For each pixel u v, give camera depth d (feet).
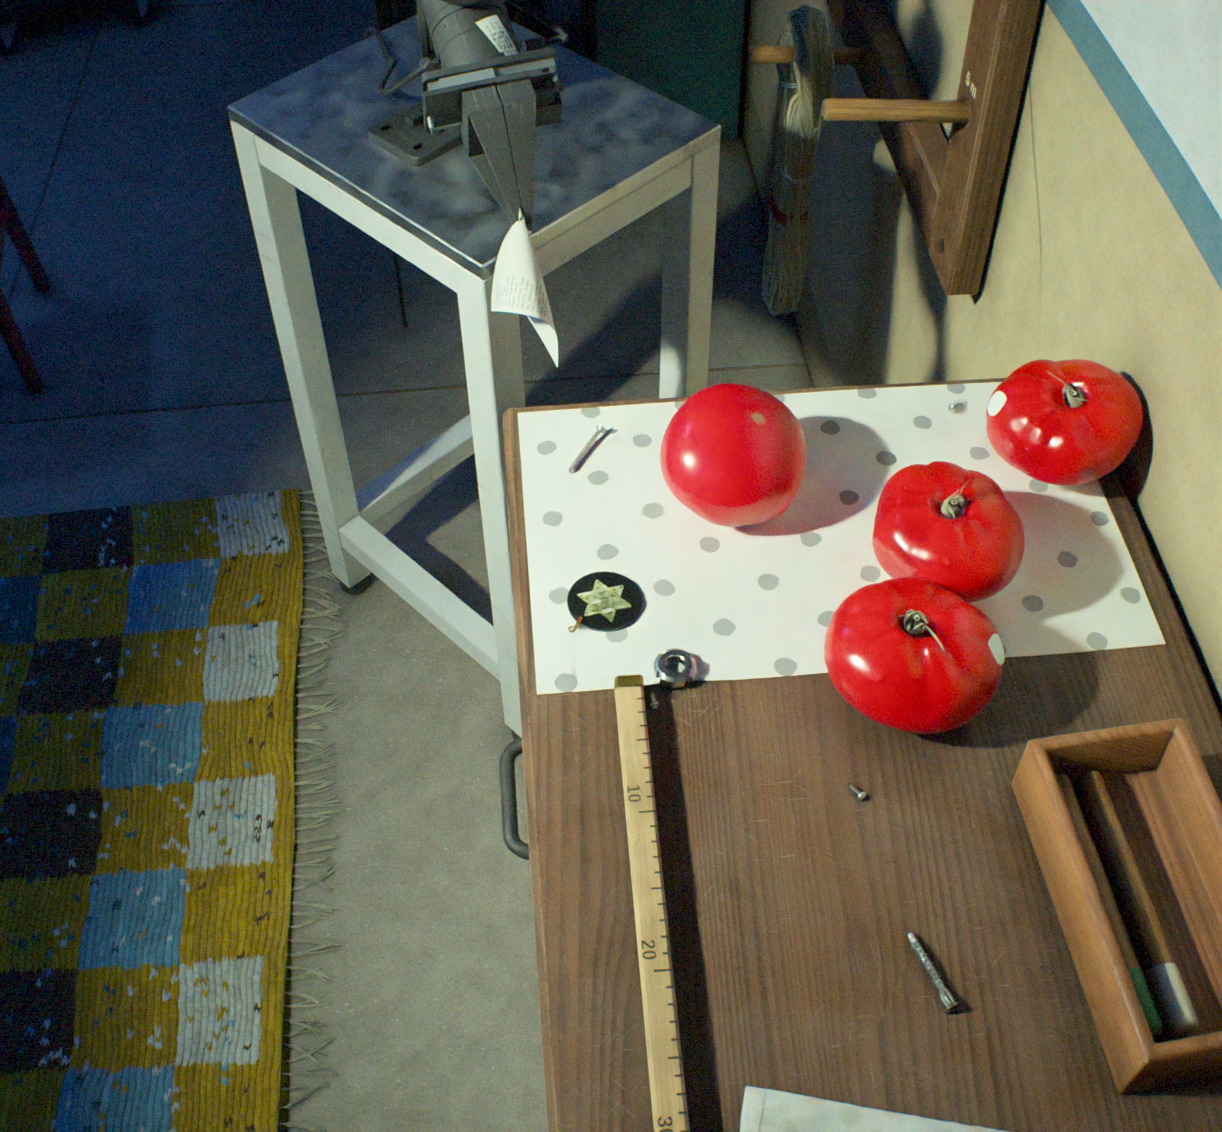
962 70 3.961
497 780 5.622
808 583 3.140
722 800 2.792
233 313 7.501
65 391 7.132
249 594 6.216
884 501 3.053
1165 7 2.925
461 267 3.954
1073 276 3.605
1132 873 2.566
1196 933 2.547
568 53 4.603
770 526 3.245
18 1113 4.714
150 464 6.779
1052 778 2.618
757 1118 2.357
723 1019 2.498
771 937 2.600
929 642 2.759
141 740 5.724
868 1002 2.512
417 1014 4.989
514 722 5.615
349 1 9.718
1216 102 2.750
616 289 7.573
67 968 5.072
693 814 2.772
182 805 5.525
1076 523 3.246
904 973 2.547
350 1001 5.022
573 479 3.349
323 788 5.603
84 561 6.352
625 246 7.816
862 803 2.781
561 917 2.633
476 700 5.871
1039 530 3.233
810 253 6.882
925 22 4.660
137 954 5.111
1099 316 3.460
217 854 5.383
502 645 5.261
